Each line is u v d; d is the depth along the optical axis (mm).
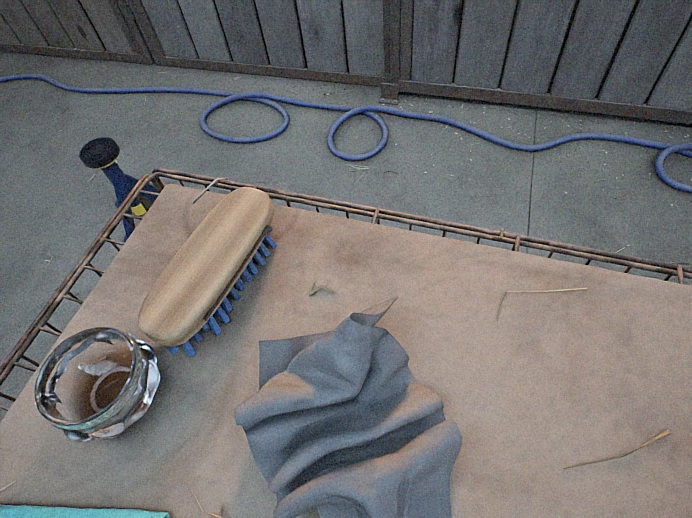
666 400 342
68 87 2046
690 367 354
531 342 378
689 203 1407
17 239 1558
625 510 303
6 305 1400
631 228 1371
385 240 451
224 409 367
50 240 1542
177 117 1878
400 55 1662
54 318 1358
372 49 1746
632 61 1447
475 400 354
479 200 1484
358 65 1823
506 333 384
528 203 1460
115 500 333
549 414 343
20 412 379
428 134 1688
